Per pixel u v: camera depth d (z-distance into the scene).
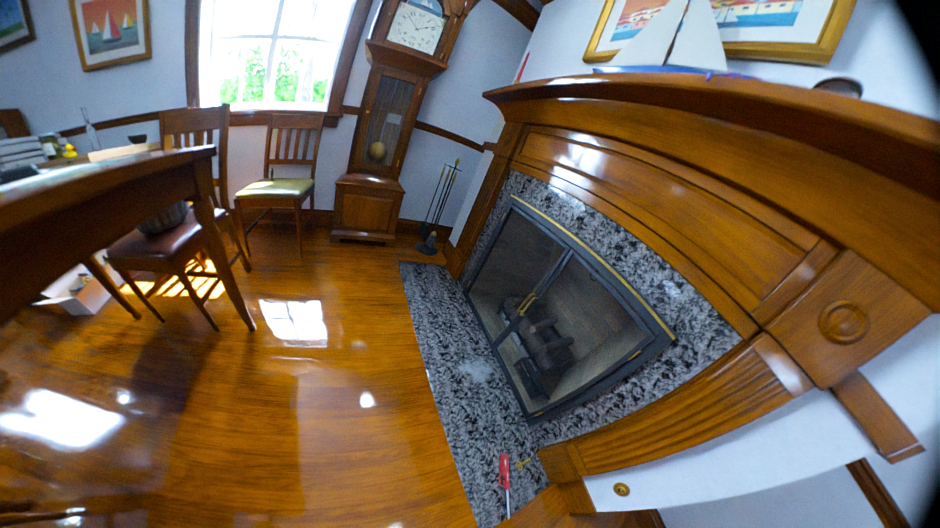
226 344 0.509
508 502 0.409
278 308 0.762
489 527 0.336
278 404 0.475
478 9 0.472
